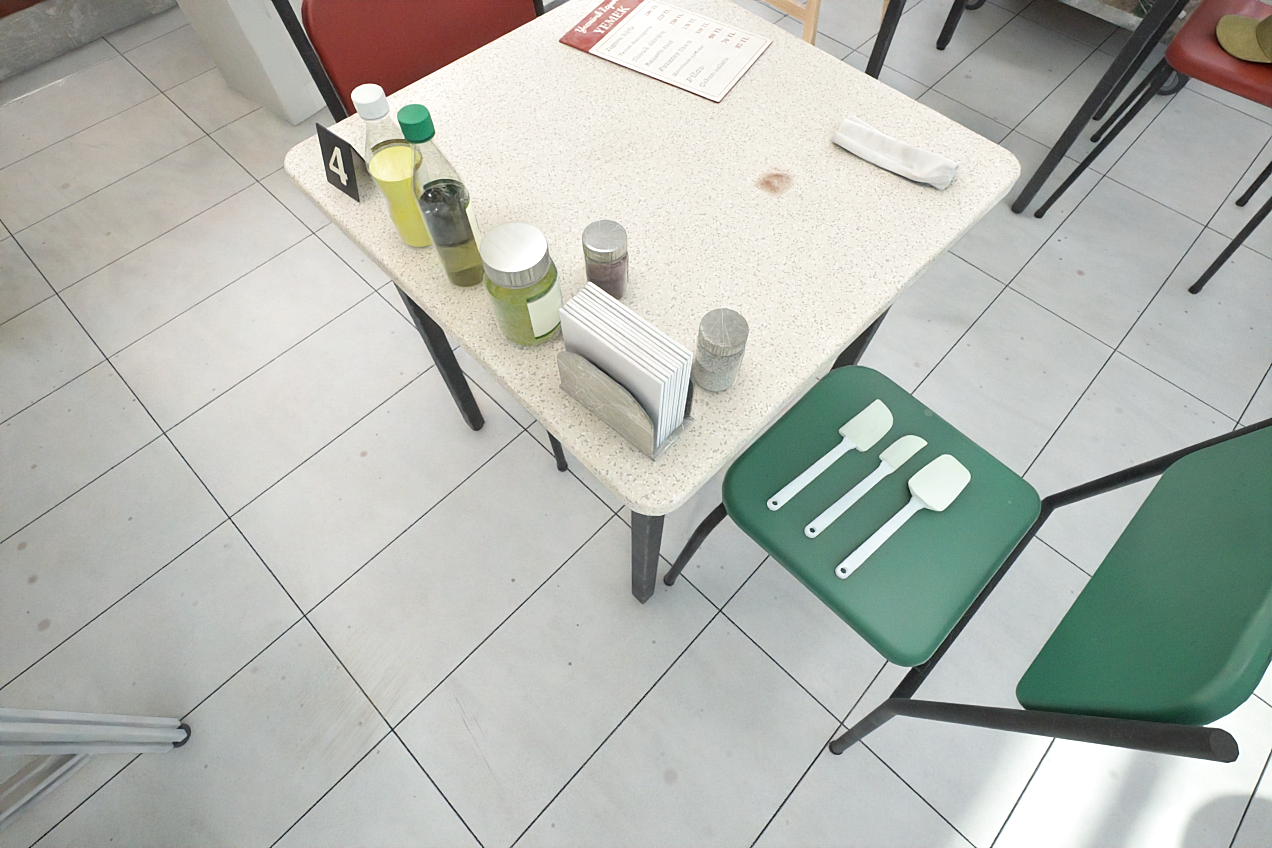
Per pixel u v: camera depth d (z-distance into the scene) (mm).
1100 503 1366
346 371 1523
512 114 831
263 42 1739
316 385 1504
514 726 1157
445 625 1242
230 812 1093
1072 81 2062
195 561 1301
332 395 1491
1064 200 1803
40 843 1071
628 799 1103
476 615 1251
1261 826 1086
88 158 1877
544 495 1372
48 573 1289
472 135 811
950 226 737
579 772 1123
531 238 572
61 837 1075
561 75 870
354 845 1070
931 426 933
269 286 1647
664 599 1267
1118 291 1645
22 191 1811
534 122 823
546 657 1214
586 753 1137
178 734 1109
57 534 1328
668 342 507
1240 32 1362
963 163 788
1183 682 450
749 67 875
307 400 1484
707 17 930
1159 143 1919
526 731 1153
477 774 1121
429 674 1199
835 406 948
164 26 2196
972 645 1226
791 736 1150
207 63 2097
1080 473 1400
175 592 1271
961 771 1125
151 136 1924
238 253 1701
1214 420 1464
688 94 851
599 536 1329
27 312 1605
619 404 550
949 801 1103
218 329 1581
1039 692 570
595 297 531
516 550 1314
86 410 1470
